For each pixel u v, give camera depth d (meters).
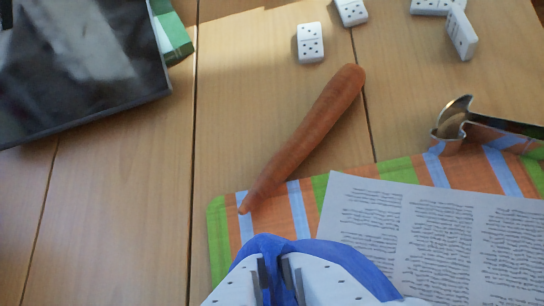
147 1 0.500
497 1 0.437
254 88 0.440
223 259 0.355
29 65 0.479
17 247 0.399
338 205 0.358
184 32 0.475
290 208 0.366
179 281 0.356
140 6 0.495
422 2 0.443
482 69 0.403
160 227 0.383
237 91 0.442
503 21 0.424
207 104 0.441
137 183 0.410
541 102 0.377
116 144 0.437
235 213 0.373
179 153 0.418
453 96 0.395
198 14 0.518
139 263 0.370
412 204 0.348
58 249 0.390
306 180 0.376
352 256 0.298
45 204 0.416
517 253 0.318
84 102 0.440
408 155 0.374
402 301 0.087
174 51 0.469
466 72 0.404
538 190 0.337
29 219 0.411
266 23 0.481
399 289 0.318
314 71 0.437
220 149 0.412
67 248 0.389
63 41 0.489
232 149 0.409
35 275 0.382
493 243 0.324
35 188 0.428
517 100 0.381
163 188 0.402
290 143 0.373
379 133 0.390
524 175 0.345
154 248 0.374
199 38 0.488
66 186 0.422
